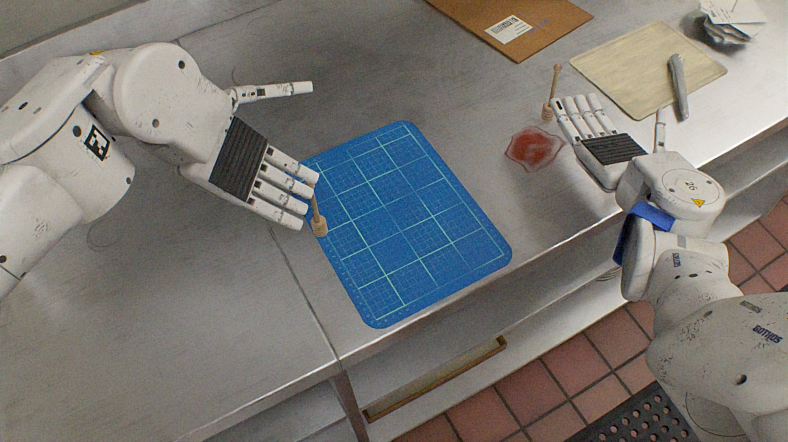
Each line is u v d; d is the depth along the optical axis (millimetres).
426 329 1142
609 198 823
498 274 760
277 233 807
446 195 832
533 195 830
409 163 867
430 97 946
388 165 866
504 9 1067
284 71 994
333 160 874
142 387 685
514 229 799
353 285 755
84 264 786
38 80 426
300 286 761
